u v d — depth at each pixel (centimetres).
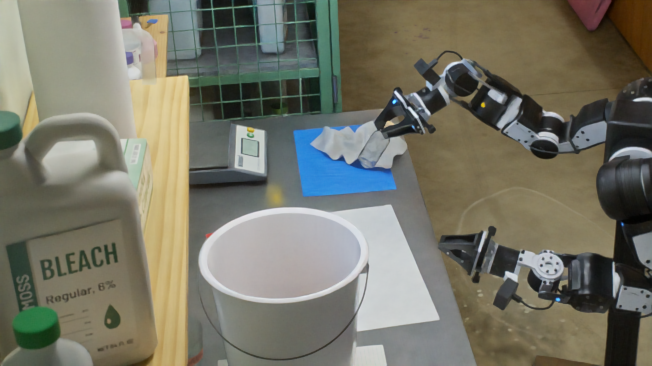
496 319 375.1
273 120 300.1
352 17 584.0
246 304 193.5
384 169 277.0
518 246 409.3
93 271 108.3
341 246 211.4
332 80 301.1
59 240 105.6
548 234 415.0
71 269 107.3
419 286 237.3
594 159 457.9
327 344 197.4
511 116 247.5
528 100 248.8
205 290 238.9
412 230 254.8
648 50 516.5
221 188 272.6
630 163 211.5
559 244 409.5
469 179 448.6
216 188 272.7
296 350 197.6
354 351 209.0
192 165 270.3
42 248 105.3
